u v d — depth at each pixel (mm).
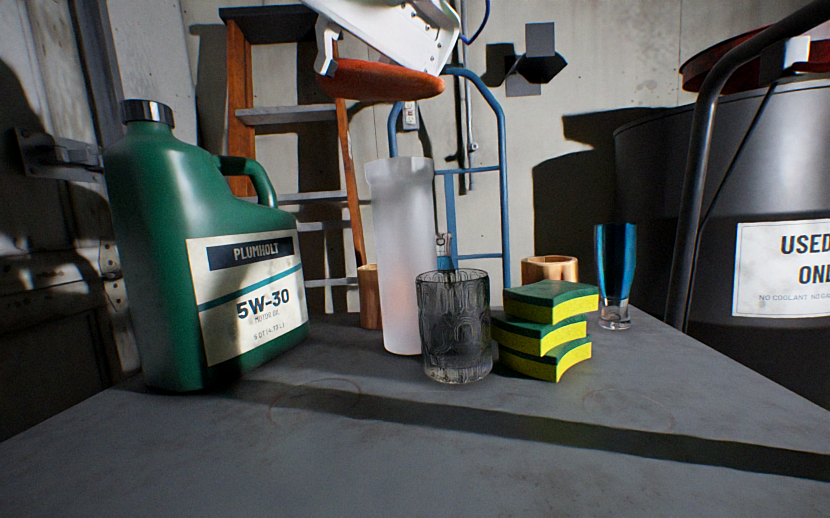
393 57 359
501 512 195
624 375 336
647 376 331
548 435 257
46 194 679
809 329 804
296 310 472
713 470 213
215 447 271
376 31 329
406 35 350
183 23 1214
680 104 1342
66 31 735
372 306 526
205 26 1219
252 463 250
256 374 399
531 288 384
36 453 281
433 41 374
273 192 496
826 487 195
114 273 772
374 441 264
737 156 430
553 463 229
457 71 1043
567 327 360
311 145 1295
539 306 344
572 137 1340
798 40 362
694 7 1293
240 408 327
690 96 1340
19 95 644
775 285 810
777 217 783
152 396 364
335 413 307
